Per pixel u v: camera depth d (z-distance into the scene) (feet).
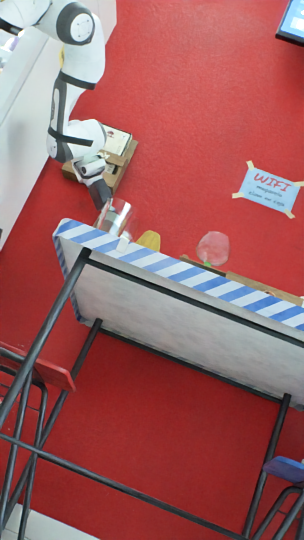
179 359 7.209
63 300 5.120
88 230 5.088
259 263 7.881
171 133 8.434
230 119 8.502
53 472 7.117
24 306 7.703
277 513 6.994
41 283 7.793
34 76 6.760
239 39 8.892
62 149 6.381
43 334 5.018
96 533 6.925
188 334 6.458
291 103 8.580
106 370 7.469
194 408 7.338
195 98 8.599
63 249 5.557
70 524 6.952
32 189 8.178
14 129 6.774
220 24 8.968
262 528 6.090
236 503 7.024
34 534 6.911
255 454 7.184
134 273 5.401
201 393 7.391
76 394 7.382
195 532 6.932
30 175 7.754
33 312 7.680
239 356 6.462
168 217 8.066
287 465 5.282
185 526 6.950
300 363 5.878
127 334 7.471
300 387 6.627
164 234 7.995
